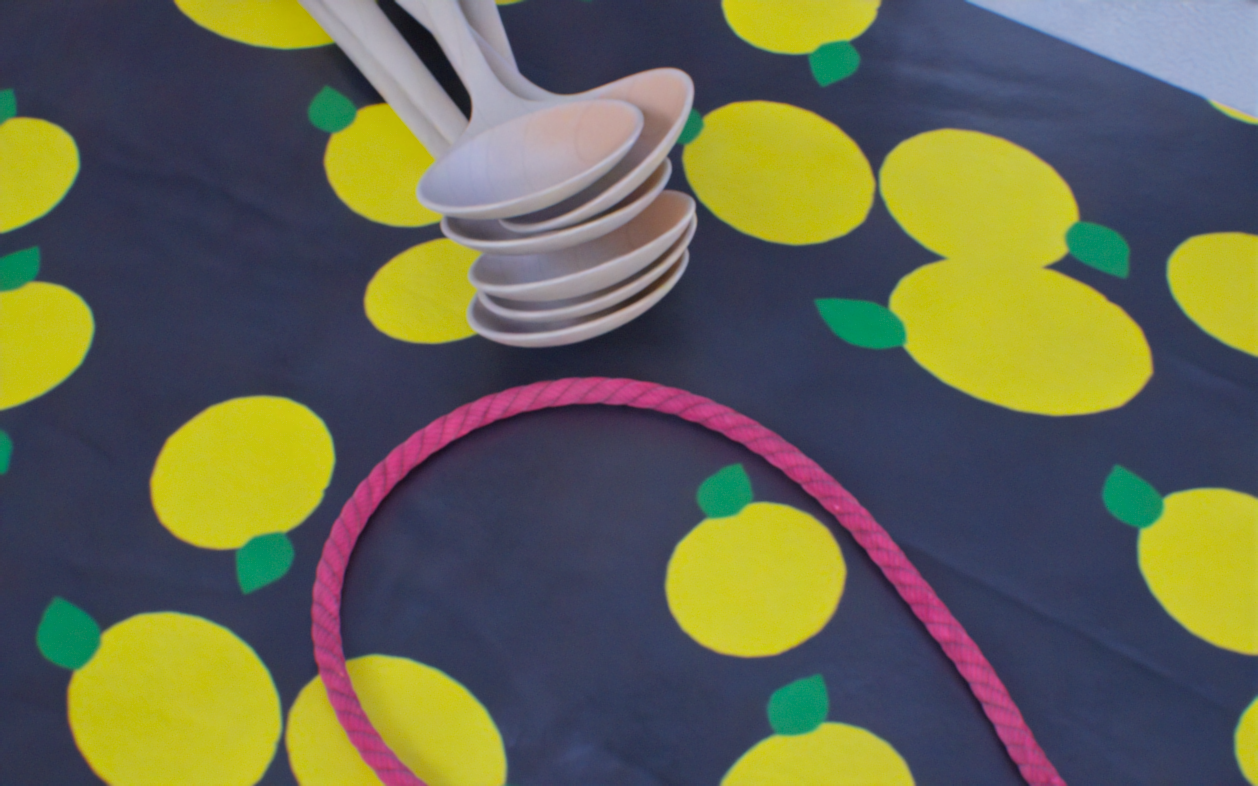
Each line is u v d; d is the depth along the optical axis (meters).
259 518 0.611
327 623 0.584
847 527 0.594
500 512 0.607
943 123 0.679
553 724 0.569
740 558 0.594
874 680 0.571
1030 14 0.705
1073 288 0.639
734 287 0.647
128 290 0.661
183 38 0.720
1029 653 0.572
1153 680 0.566
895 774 0.555
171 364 0.644
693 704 0.570
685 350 0.635
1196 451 0.605
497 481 0.613
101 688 0.583
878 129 0.679
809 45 0.701
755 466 0.611
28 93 0.710
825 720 0.565
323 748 0.569
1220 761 0.552
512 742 0.567
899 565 0.583
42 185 0.687
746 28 0.707
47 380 0.643
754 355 0.632
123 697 0.581
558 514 0.606
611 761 0.562
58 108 0.705
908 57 0.695
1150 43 0.695
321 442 0.624
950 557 0.590
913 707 0.566
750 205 0.665
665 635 0.582
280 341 0.646
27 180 0.688
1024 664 0.571
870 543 0.588
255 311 0.653
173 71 0.712
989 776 0.553
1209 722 0.558
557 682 0.576
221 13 0.725
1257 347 0.623
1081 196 0.659
